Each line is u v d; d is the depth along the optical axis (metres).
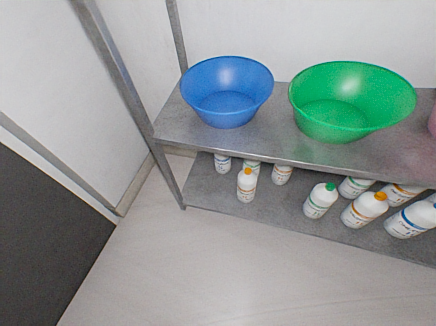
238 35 0.718
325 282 0.932
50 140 0.708
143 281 0.962
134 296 0.934
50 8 0.664
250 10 0.661
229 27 0.707
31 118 0.650
